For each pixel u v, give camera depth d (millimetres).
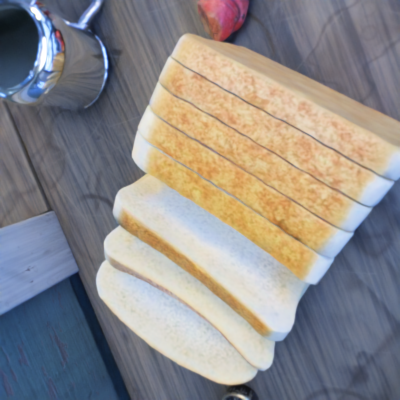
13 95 288
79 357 384
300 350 329
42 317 365
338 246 205
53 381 357
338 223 198
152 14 318
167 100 216
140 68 331
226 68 205
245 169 210
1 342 331
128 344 397
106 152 360
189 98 212
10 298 332
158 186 268
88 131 363
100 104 353
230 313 260
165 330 281
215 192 221
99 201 375
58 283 388
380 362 307
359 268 298
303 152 197
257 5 287
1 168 411
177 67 213
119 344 402
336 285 307
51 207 399
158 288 273
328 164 193
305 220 204
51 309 375
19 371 336
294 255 212
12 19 282
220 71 206
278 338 234
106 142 358
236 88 204
